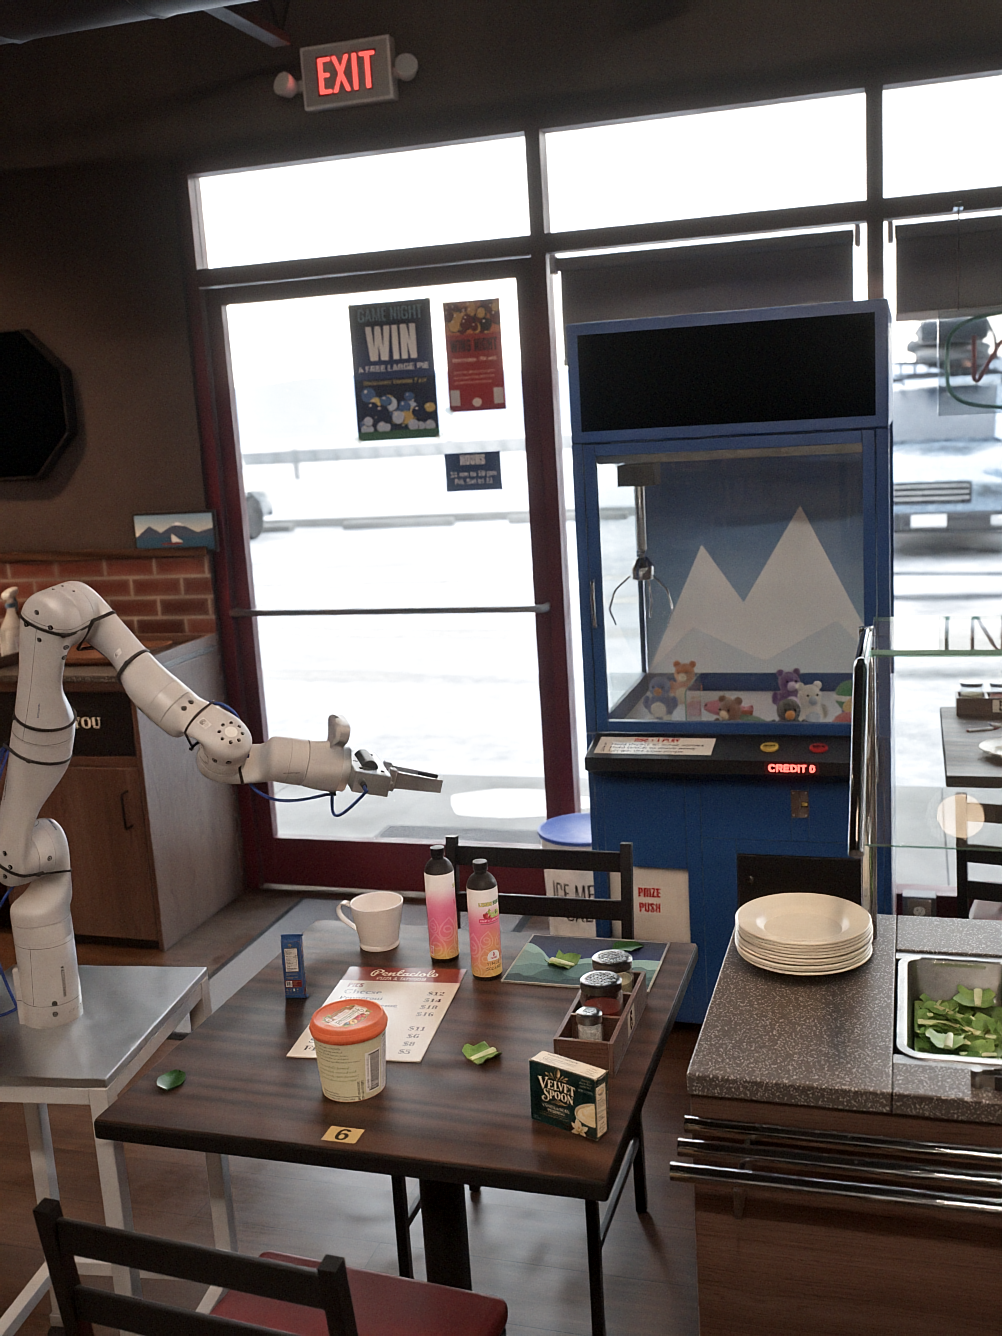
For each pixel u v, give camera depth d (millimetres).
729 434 3228
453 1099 1882
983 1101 1588
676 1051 3515
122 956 4389
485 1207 2879
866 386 3111
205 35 4328
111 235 4569
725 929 3482
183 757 4522
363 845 4804
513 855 2758
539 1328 2490
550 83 4032
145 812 4319
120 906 4420
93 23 2311
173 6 2247
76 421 4746
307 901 4763
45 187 4608
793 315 3129
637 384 3269
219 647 4759
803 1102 1657
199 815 4622
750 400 3196
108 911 4439
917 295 3880
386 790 1922
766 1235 1730
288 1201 2947
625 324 3250
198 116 4390
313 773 1919
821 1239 1708
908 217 3855
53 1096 1958
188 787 4553
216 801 4735
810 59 3804
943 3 3676
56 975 2105
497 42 4055
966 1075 1648
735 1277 1755
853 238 3867
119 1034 2075
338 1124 1834
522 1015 2129
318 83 4196
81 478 4795
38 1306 2644
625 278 4123
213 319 4572
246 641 4782
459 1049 2028
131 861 4371
